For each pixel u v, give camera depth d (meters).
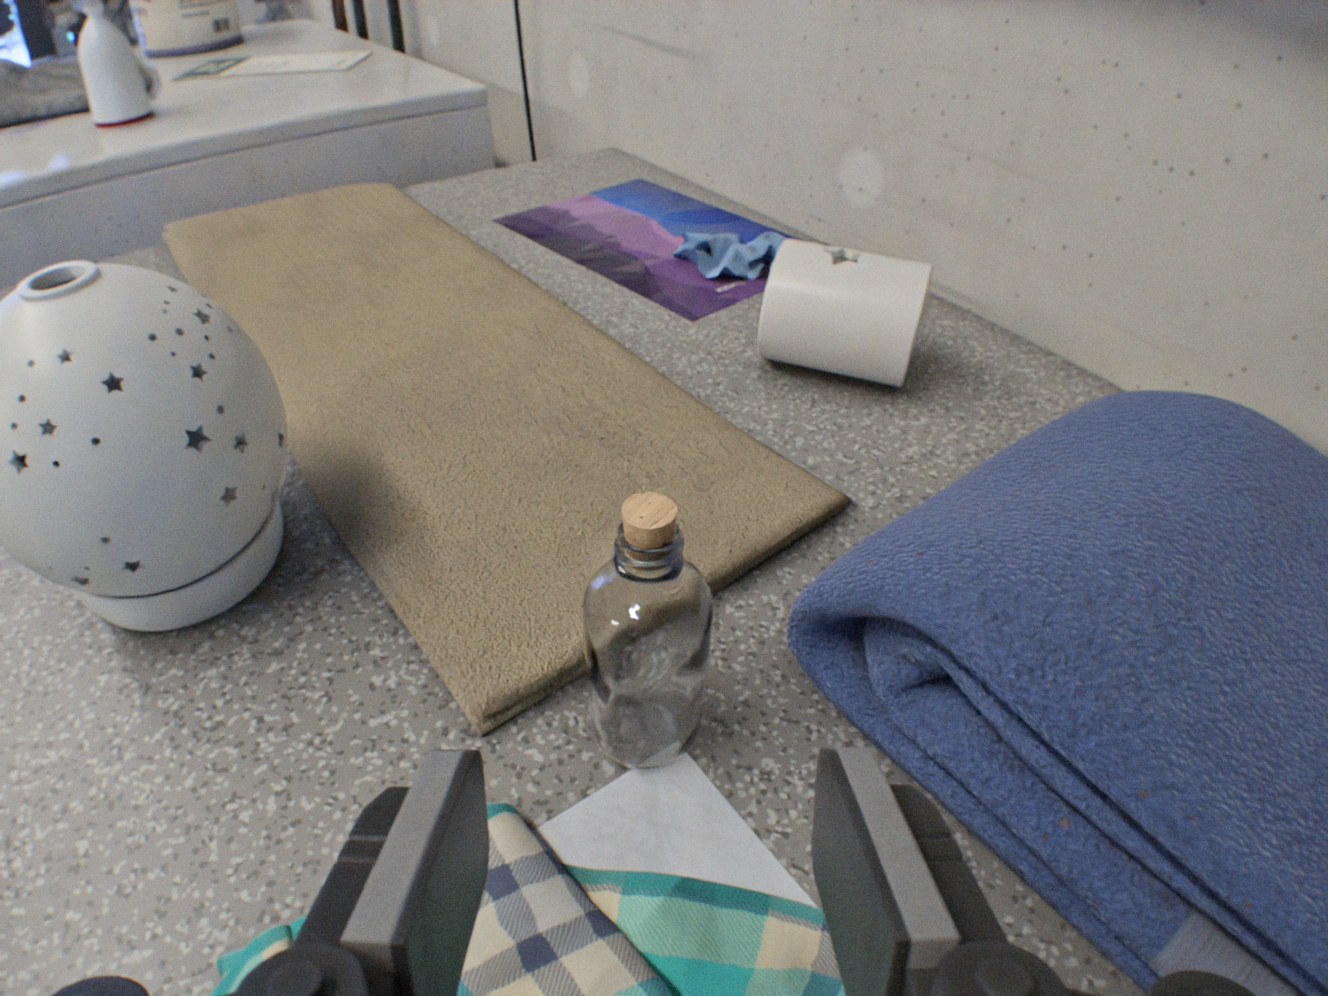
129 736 0.260
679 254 0.586
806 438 0.408
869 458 0.396
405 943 0.072
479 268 0.541
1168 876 0.195
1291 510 0.267
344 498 0.346
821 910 0.223
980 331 0.507
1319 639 0.232
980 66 0.456
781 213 0.648
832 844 0.100
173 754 0.256
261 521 0.296
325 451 0.372
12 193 0.568
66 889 0.217
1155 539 0.247
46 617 0.300
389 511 0.340
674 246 0.599
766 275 0.563
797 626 0.278
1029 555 0.243
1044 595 0.229
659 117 0.730
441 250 0.562
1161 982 0.064
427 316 0.484
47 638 0.291
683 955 0.213
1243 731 0.205
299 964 0.066
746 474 0.367
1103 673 0.212
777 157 0.627
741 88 0.629
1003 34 0.436
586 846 0.239
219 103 0.727
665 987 0.199
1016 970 0.065
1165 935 0.195
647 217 0.646
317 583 0.321
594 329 0.481
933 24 0.469
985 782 0.231
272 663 0.288
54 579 0.261
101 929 0.209
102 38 0.622
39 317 0.227
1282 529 0.260
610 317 0.507
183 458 0.247
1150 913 0.199
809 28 0.549
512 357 0.447
